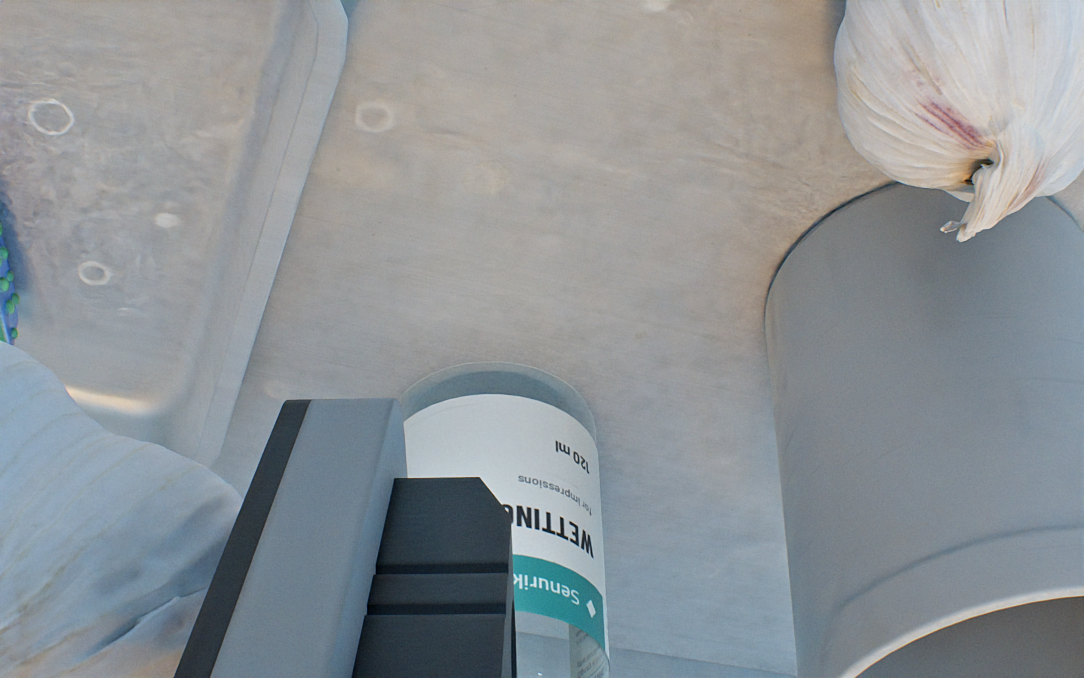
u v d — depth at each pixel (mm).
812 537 267
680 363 337
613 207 303
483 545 82
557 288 319
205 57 270
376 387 341
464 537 83
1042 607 305
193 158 288
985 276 275
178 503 92
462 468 315
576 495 320
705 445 359
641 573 398
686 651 428
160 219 299
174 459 97
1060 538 233
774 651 430
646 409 349
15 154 286
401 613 77
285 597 70
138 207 297
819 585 260
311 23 251
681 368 339
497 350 333
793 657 433
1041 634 302
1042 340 264
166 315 320
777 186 299
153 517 90
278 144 270
